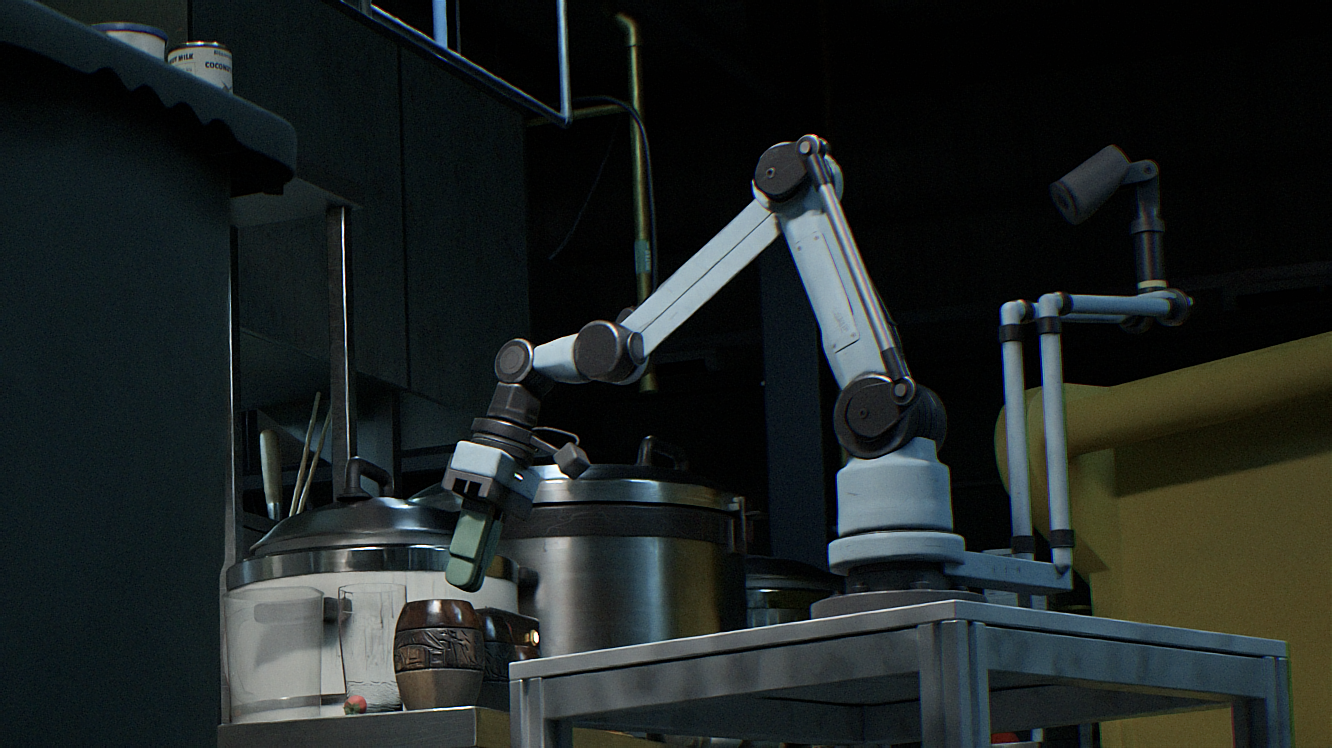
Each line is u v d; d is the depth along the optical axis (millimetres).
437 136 5022
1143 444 4168
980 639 2647
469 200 5103
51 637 1306
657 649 2871
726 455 10881
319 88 4693
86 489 1331
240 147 1429
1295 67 10100
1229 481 4037
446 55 6148
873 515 2952
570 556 4060
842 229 2985
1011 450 3110
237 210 4142
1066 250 10416
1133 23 9571
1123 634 2778
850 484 2974
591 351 3196
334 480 4092
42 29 1287
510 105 5267
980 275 10576
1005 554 6818
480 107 5169
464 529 3254
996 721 3145
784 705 3190
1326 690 3888
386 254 4835
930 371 10561
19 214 1307
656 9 7262
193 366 1412
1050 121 10488
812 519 7795
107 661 1337
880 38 9228
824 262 3034
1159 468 4143
